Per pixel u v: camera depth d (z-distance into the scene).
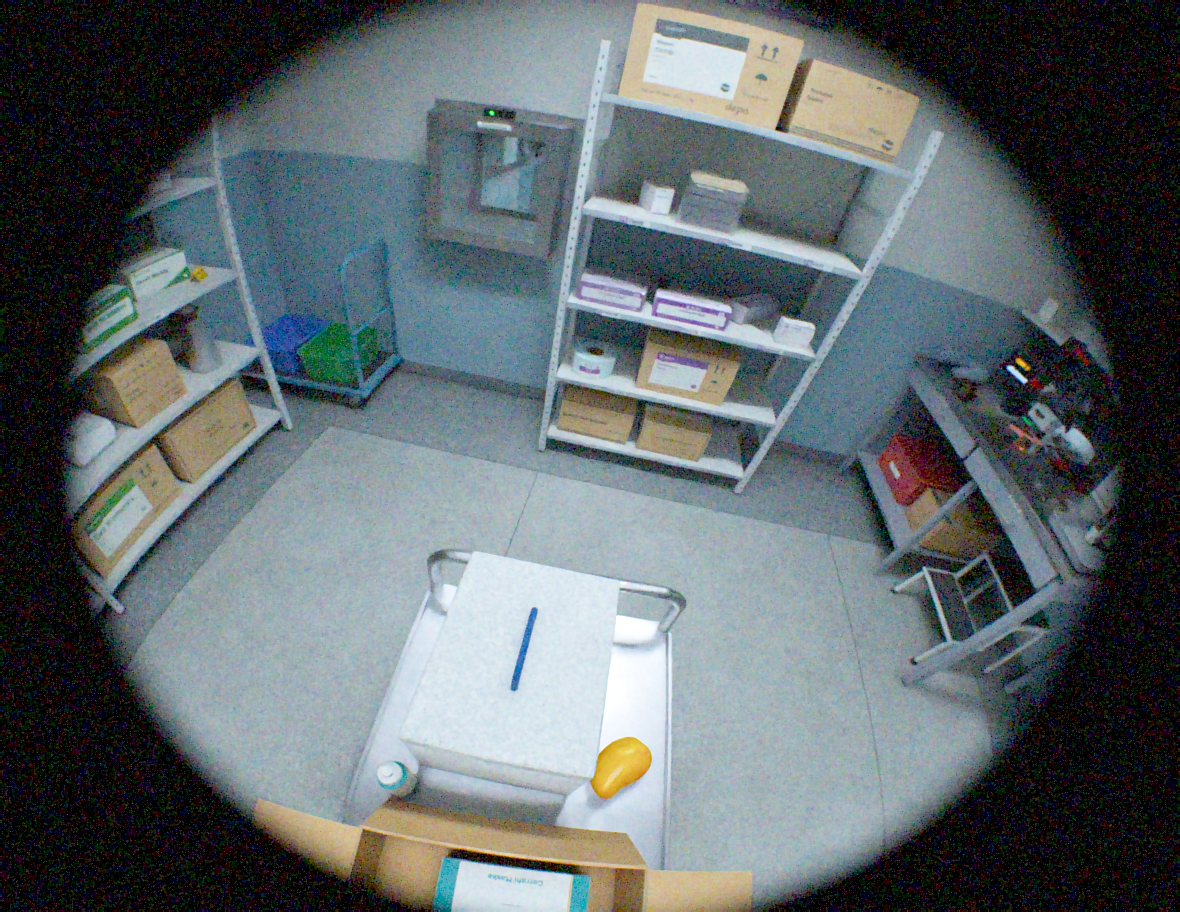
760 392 2.238
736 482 2.465
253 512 1.809
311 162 1.937
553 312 2.325
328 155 1.908
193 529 1.687
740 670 1.652
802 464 2.688
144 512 1.475
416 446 2.273
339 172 1.961
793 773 1.384
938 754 1.463
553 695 0.572
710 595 1.889
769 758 1.416
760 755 1.421
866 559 2.182
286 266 2.345
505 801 0.631
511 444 2.401
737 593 1.918
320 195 2.048
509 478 2.211
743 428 2.594
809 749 1.452
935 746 1.488
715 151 1.713
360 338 2.517
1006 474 1.438
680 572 1.955
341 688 1.374
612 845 0.531
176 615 1.417
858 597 1.995
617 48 1.505
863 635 1.842
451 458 2.250
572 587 0.699
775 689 1.611
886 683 1.680
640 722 0.756
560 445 2.459
